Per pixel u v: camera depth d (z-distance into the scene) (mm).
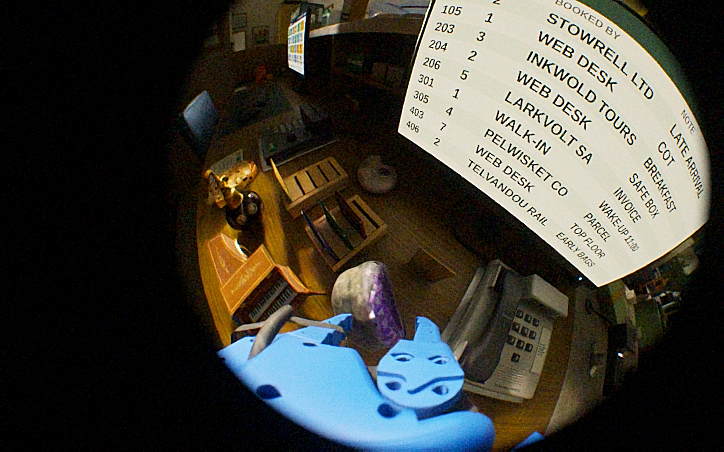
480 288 206
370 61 376
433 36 132
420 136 228
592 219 126
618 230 103
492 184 197
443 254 246
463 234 289
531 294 168
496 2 76
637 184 73
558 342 146
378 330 74
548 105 112
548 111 115
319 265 160
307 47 318
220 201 102
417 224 271
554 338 154
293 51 382
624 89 53
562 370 93
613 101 66
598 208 117
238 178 146
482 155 186
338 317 54
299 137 274
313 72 727
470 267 242
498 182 190
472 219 324
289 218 180
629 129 65
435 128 205
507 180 181
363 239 188
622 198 91
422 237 256
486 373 81
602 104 76
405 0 2280
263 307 56
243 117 239
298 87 552
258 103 317
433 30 127
